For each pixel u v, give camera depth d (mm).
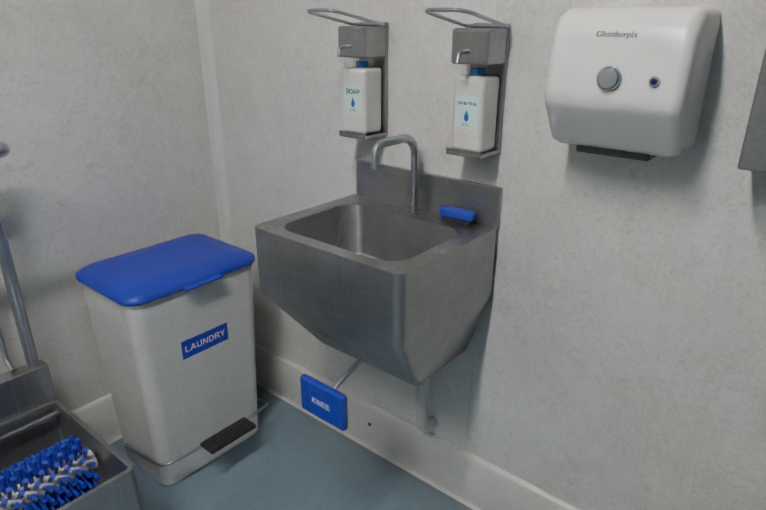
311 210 1534
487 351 1565
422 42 1414
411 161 1472
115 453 1519
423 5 1383
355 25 1488
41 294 1726
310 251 1300
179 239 1911
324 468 1894
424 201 1535
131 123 1808
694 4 1036
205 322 1737
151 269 1676
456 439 1738
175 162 1957
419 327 1249
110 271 1663
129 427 1834
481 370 1598
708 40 973
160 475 1802
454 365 1656
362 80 1456
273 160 1900
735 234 1102
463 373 1643
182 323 1672
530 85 1273
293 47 1694
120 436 2025
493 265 1472
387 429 1902
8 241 1621
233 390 1906
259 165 1954
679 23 934
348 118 1522
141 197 1894
